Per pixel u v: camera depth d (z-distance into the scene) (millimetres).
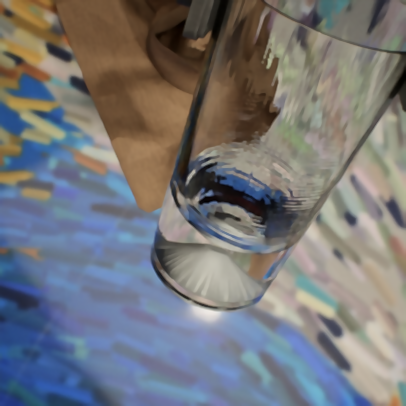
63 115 454
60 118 453
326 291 434
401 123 453
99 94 447
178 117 451
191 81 419
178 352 427
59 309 432
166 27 414
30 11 467
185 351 427
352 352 427
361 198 445
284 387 424
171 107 451
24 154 449
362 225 441
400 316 431
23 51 462
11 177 446
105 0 435
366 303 433
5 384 424
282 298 433
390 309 432
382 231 441
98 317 431
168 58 401
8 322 430
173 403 422
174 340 428
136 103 445
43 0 468
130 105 445
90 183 446
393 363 426
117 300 433
